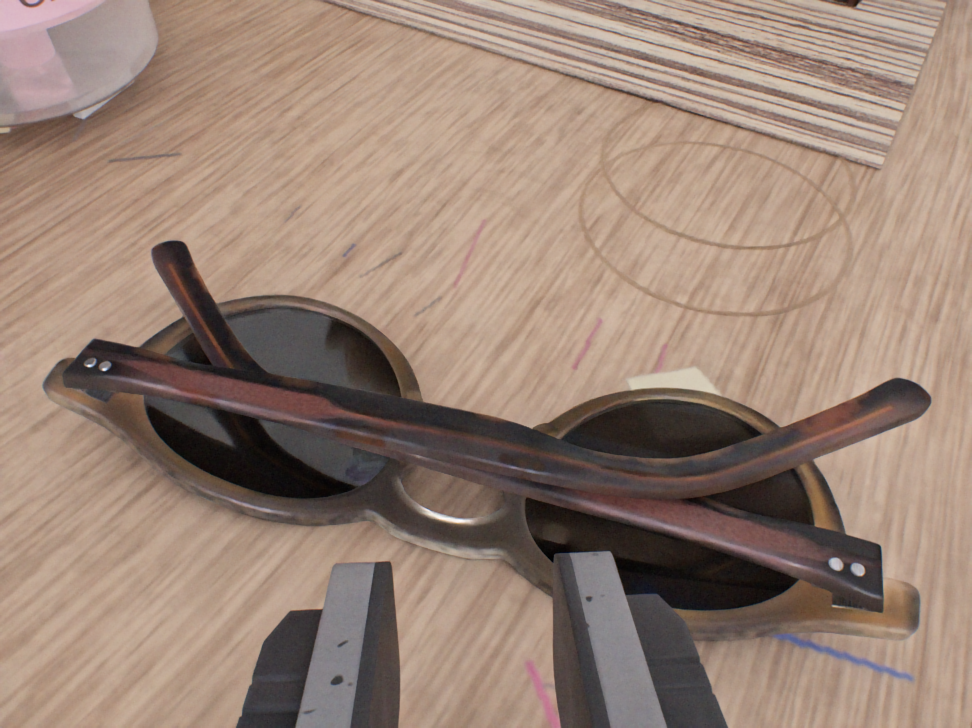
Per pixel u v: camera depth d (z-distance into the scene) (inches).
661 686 3.10
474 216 8.23
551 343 7.06
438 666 5.15
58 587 5.47
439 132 9.26
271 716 3.02
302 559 5.63
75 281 7.50
